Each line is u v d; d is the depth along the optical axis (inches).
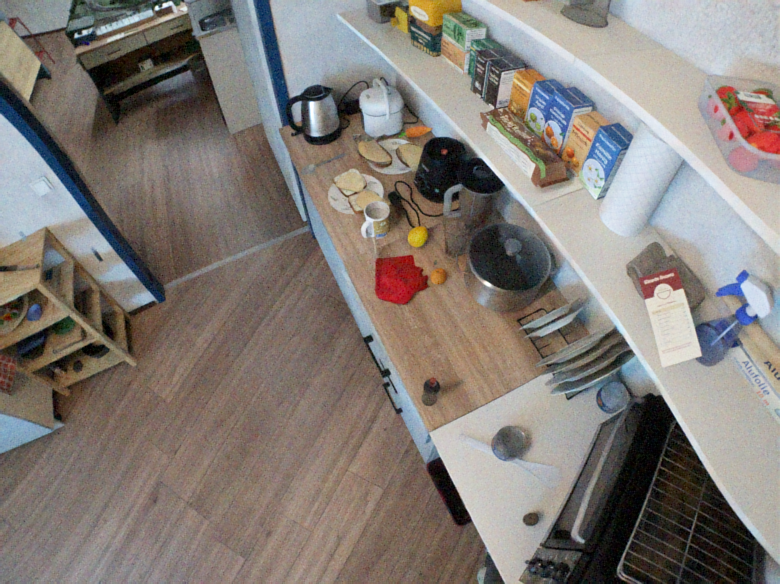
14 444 65.73
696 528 23.97
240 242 96.29
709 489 25.27
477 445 40.83
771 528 19.57
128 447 71.63
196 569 60.38
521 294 44.83
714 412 23.46
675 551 23.34
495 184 46.23
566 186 34.02
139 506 65.72
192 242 97.04
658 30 22.63
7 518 63.43
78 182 57.05
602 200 33.25
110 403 76.28
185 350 82.46
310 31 55.57
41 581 58.21
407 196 58.31
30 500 65.06
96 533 62.43
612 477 28.03
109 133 126.86
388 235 54.86
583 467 36.36
